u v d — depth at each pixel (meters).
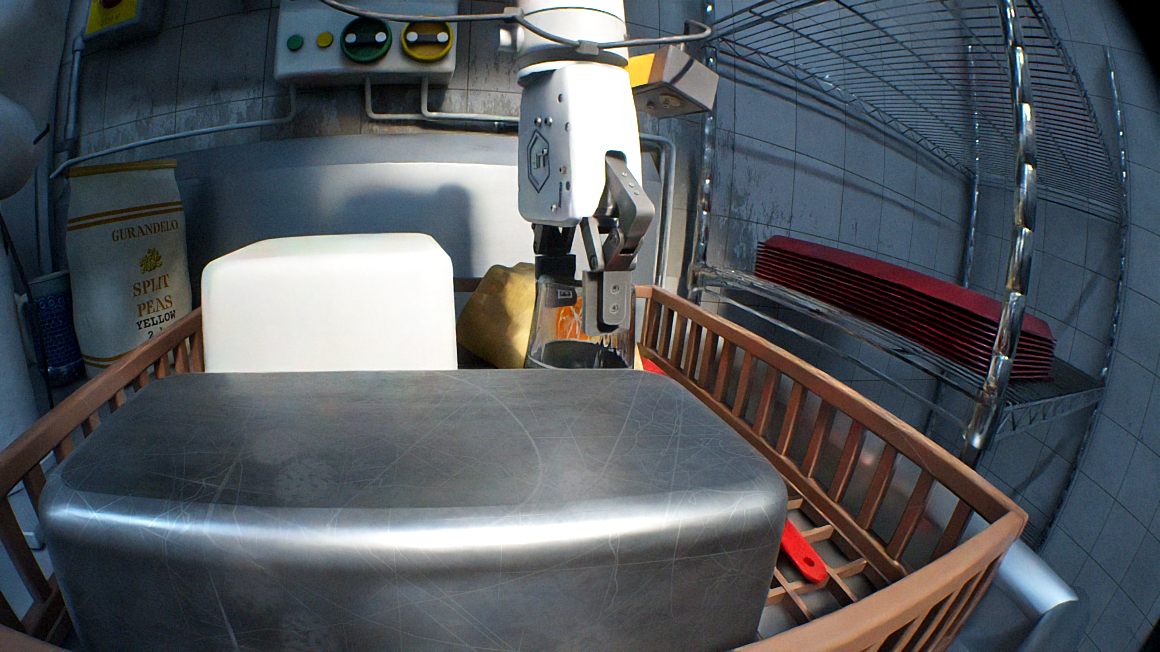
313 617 0.121
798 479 0.308
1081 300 0.415
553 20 0.232
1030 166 0.145
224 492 0.127
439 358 0.334
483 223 0.643
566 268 0.357
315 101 0.596
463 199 0.628
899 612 0.094
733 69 0.631
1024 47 0.103
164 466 0.135
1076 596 0.075
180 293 0.522
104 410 0.404
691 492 0.138
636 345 0.478
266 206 0.594
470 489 0.138
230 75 0.557
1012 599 0.120
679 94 0.266
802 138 0.685
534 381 0.218
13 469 0.145
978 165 0.628
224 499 0.124
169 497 0.120
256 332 0.303
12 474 0.144
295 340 0.310
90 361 0.443
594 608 0.132
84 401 0.212
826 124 0.676
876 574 0.213
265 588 0.117
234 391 0.194
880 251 0.788
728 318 0.800
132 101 0.537
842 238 0.767
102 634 0.116
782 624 0.206
